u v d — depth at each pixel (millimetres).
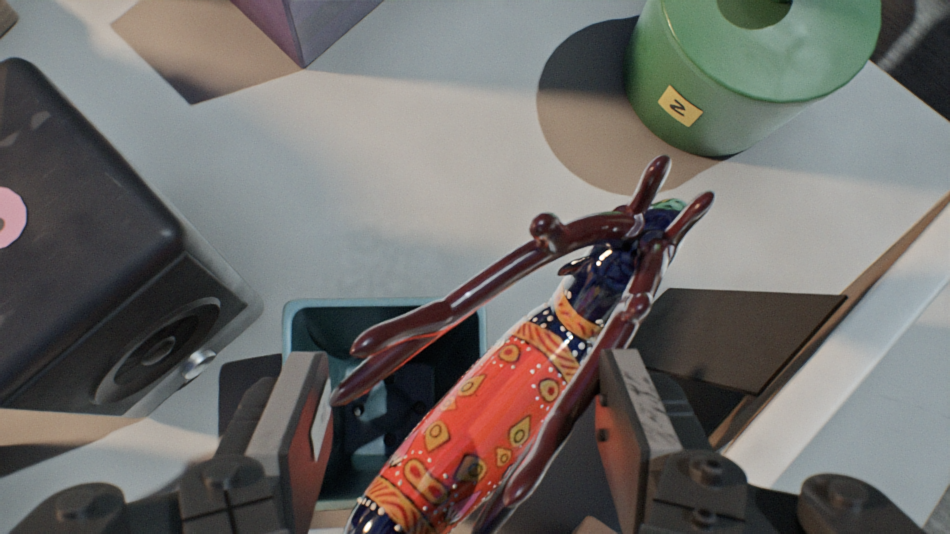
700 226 445
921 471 426
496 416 208
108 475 388
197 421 397
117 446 391
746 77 364
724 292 381
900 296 225
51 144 259
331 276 420
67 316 249
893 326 222
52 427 391
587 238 175
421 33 455
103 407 320
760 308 343
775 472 209
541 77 456
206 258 289
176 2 446
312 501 138
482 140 444
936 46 1347
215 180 425
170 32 441
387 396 402
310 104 440
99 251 253
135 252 254
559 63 459
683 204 222
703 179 451
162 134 428
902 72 1330
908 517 103
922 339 442
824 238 450
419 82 449
